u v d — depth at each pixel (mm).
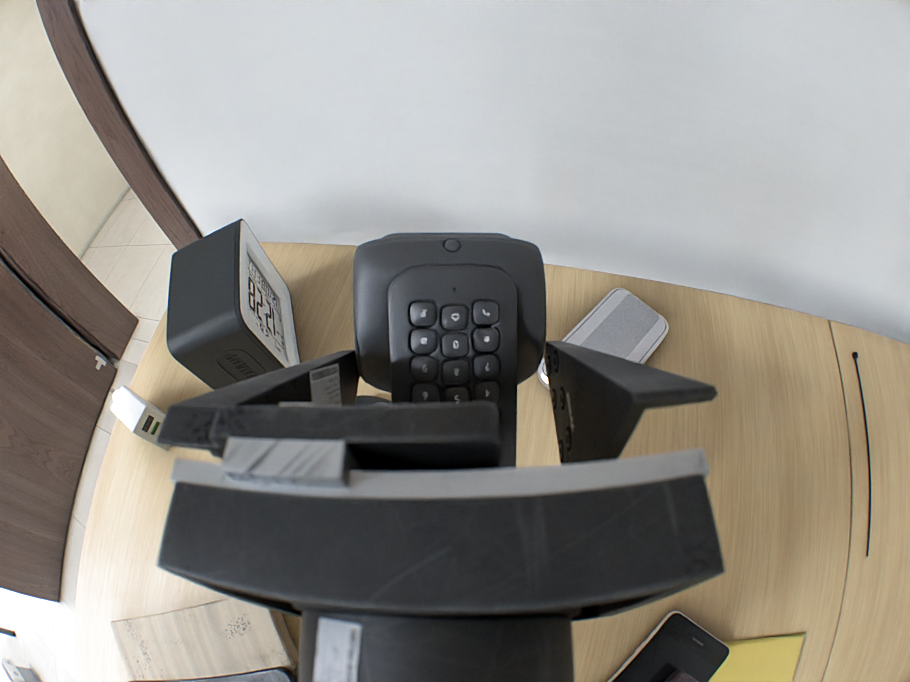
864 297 279
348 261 376
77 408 1068
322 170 345
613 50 197
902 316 265
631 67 204
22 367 796
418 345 151
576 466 64
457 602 51
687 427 268
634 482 61
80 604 218
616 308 308
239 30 215
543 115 257
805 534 208
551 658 54
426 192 349
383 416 67
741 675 164
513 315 157
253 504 62
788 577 195
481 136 286
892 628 116
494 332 154
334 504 62
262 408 70
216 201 404
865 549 180
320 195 375
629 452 266
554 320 323
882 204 185
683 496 57
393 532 59
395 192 356
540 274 161
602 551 54
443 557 56
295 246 395
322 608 59
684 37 170
